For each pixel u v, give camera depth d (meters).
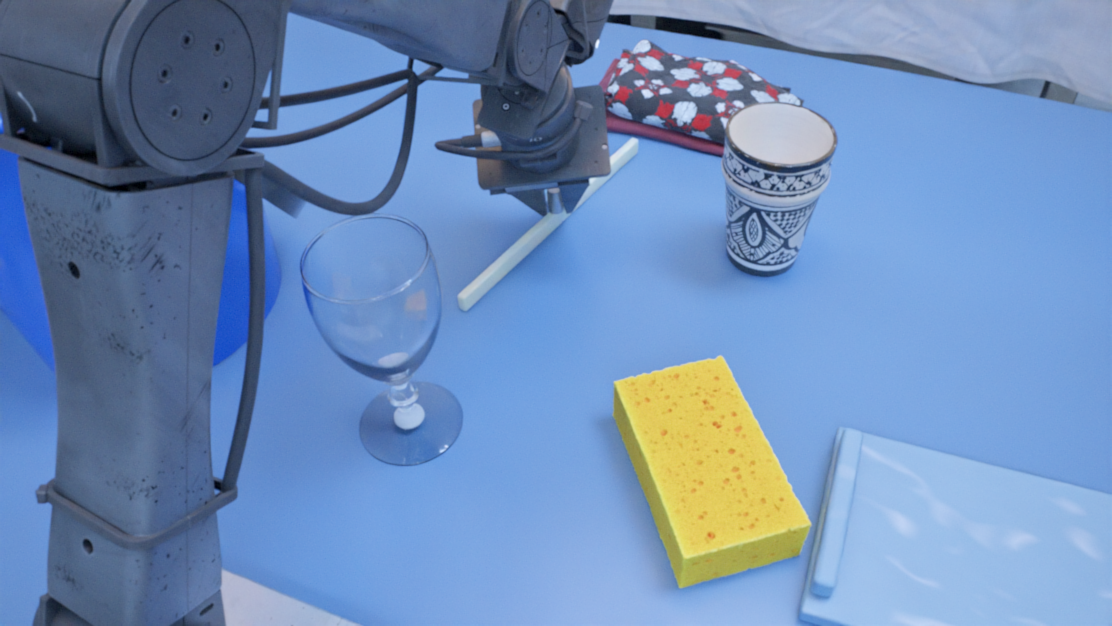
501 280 0.719
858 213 0.758
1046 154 0.809
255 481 0.591
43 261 0.297
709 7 0.993
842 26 0.927
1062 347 0.640
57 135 0.279
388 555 0.548
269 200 0.578
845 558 0.519
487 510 0.569
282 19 0.296
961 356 0.640
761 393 0.625
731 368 0.643
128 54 0.244
